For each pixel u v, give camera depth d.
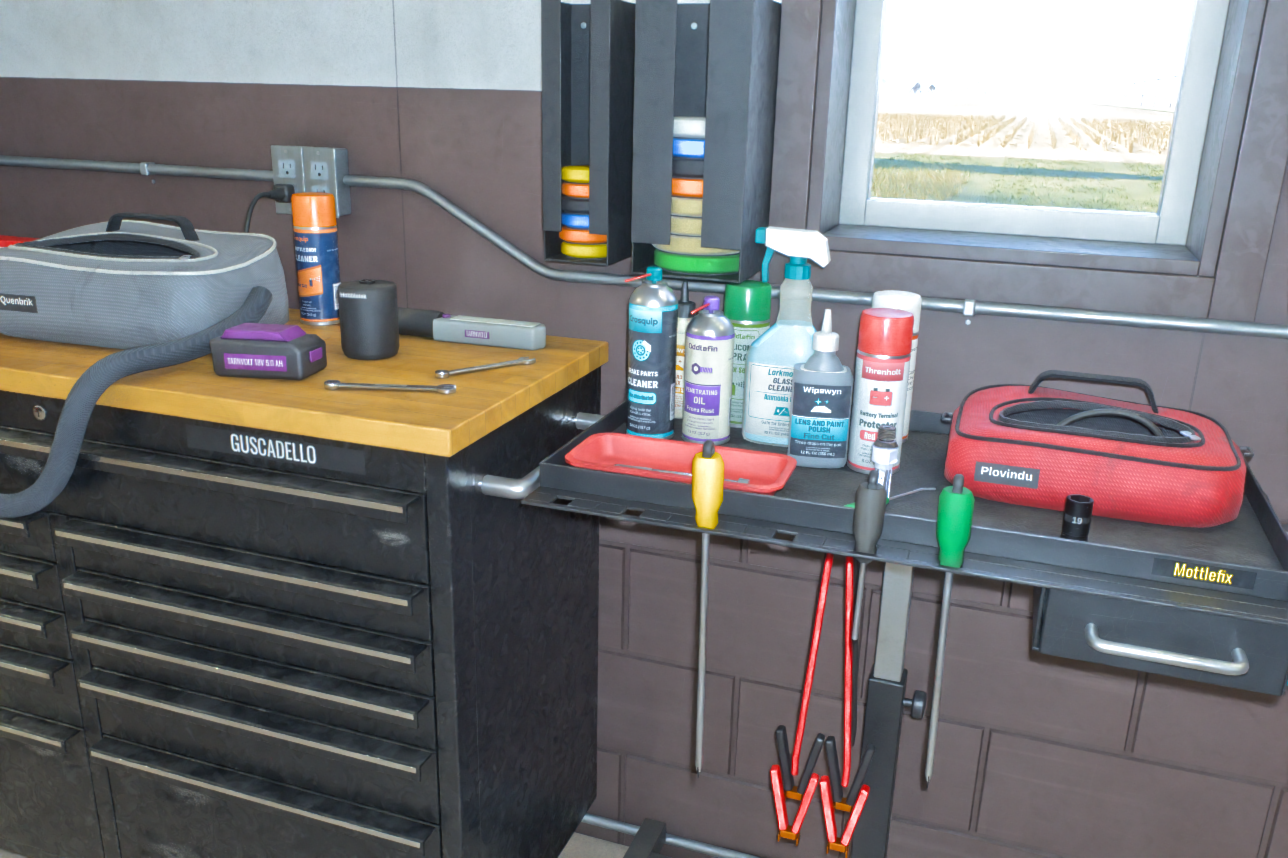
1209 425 1.268
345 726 1.379
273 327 1.378
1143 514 1.181
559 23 1.473
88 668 1.517
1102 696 1.587
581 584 1.663
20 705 1.594
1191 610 0.996
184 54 1.811
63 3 1.865
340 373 1.398
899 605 1.459
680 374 1.502
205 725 1.425
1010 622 1.603
